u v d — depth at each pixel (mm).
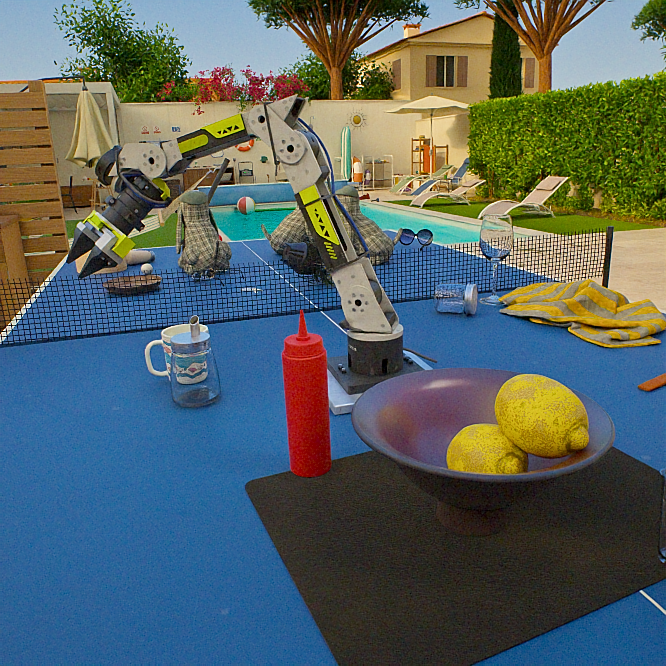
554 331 1253
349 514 640
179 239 2018
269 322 1392
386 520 627
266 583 543
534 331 1257
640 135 9027
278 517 639
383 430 607
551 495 660
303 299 1599
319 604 512
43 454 796
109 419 899
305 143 892
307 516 639
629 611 492
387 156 18166
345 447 792
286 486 698
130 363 1144
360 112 17539
